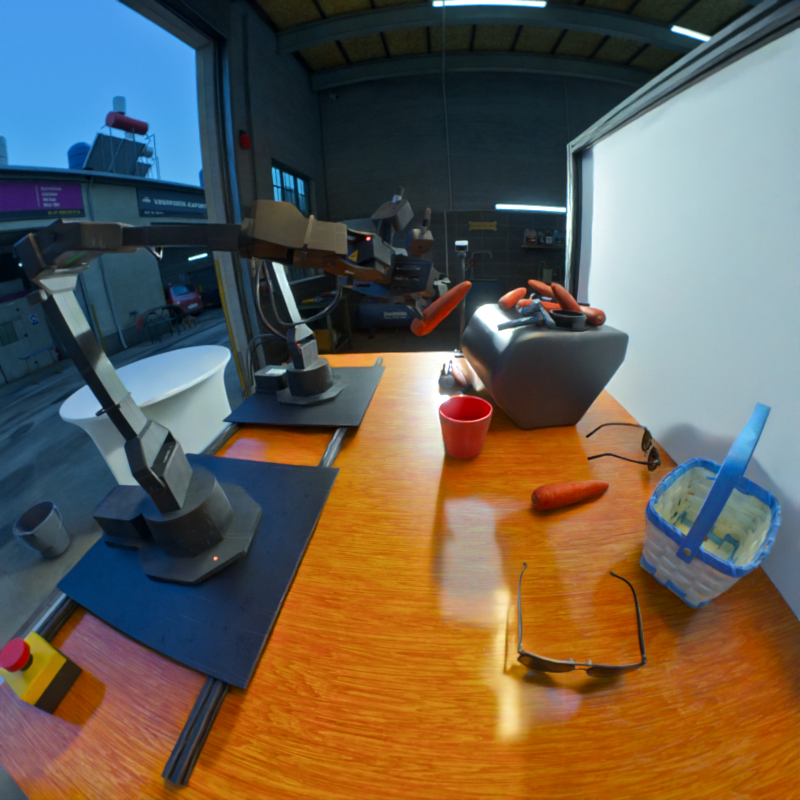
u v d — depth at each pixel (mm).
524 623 290
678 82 280
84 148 5929
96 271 5542
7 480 1741
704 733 125
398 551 409
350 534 441
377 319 4741
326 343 3715
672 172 407
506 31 2354
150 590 305
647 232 537
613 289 730
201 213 8947
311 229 307
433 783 155
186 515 339
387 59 3042
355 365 1123
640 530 373
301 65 2970
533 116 3409
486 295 4237
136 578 318
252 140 2310
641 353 622
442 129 3738
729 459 186
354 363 1143
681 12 1233
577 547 373
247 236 279
